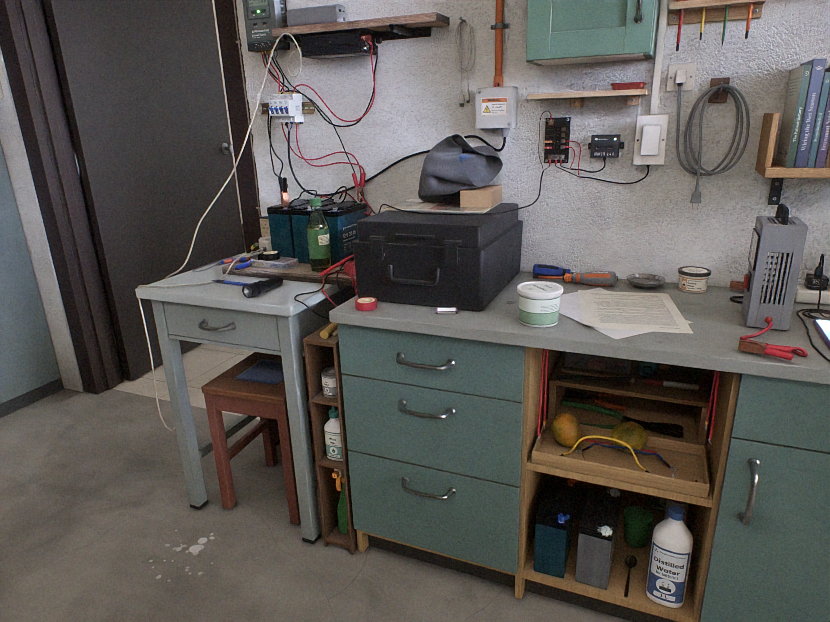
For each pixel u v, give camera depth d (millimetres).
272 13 1669
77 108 2393
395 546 1632
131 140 2657
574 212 1558
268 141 1870
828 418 1039
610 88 1430
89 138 2457
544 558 1418
